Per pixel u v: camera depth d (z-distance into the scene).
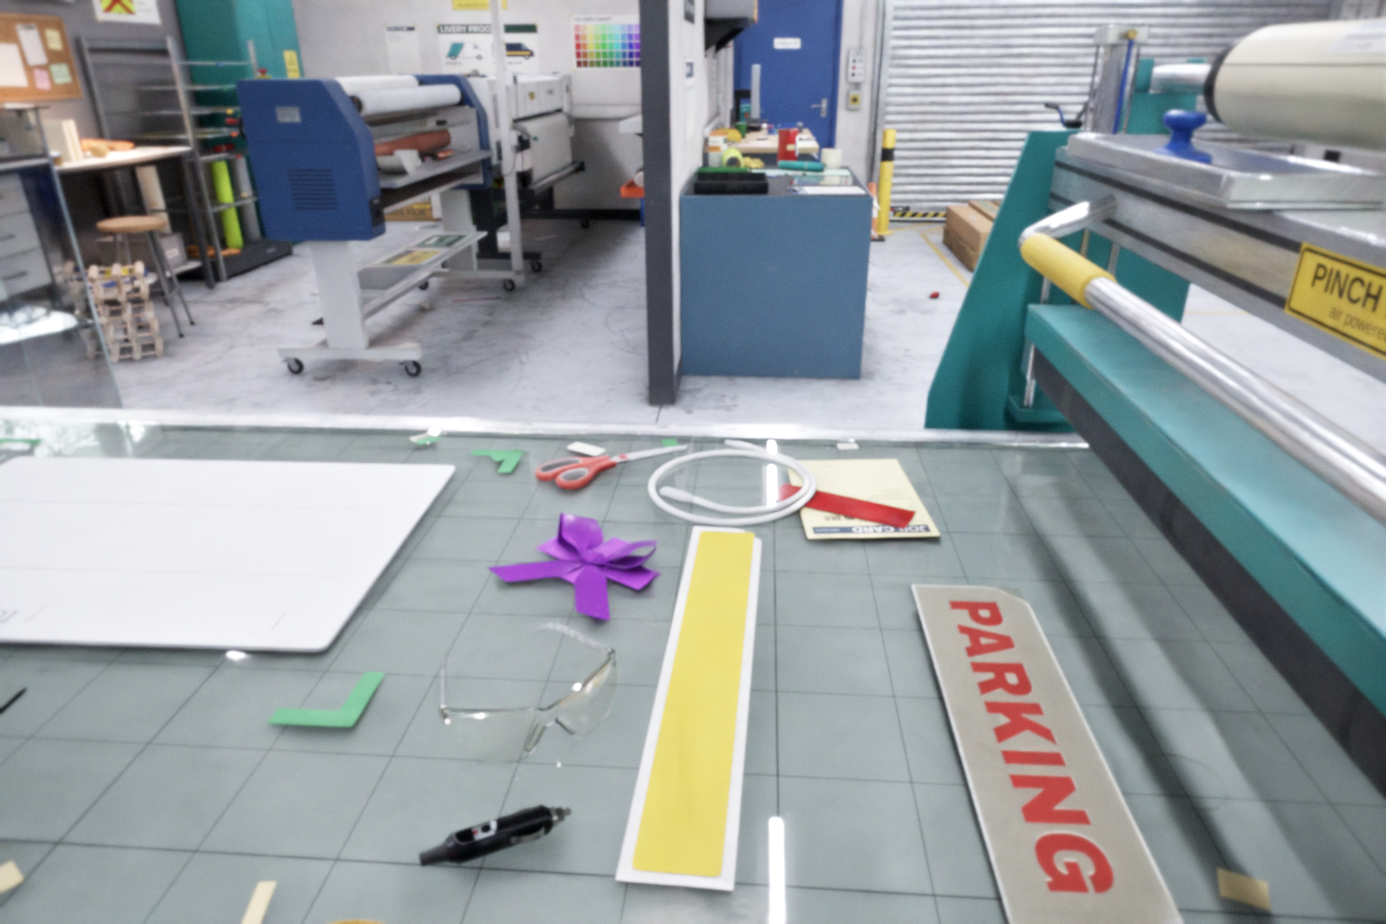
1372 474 0.411
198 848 0.618
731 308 4.184
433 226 8.279
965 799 0.656
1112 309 0.712
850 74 7.923
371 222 3.976
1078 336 1.052
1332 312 0.598
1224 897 0.578
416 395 4.097
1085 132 1.129
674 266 3.879
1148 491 0.838
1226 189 0.673
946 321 5.219
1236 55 0.886
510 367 4.468
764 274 4.107
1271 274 0.672
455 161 4.876
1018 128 8.022
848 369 4.264
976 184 8.247
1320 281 0.611
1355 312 0.574
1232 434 0.775
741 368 4.302
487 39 8.096
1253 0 7.480
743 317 4.197
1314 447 0.451
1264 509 0.645
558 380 4.282
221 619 0.846
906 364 4.482
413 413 3.886
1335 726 0.565
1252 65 0.849
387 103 4.270
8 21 5.146
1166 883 0.588
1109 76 1.079
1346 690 0.554
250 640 0.815
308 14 8.123
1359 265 0.572
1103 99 1.091
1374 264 0.559
